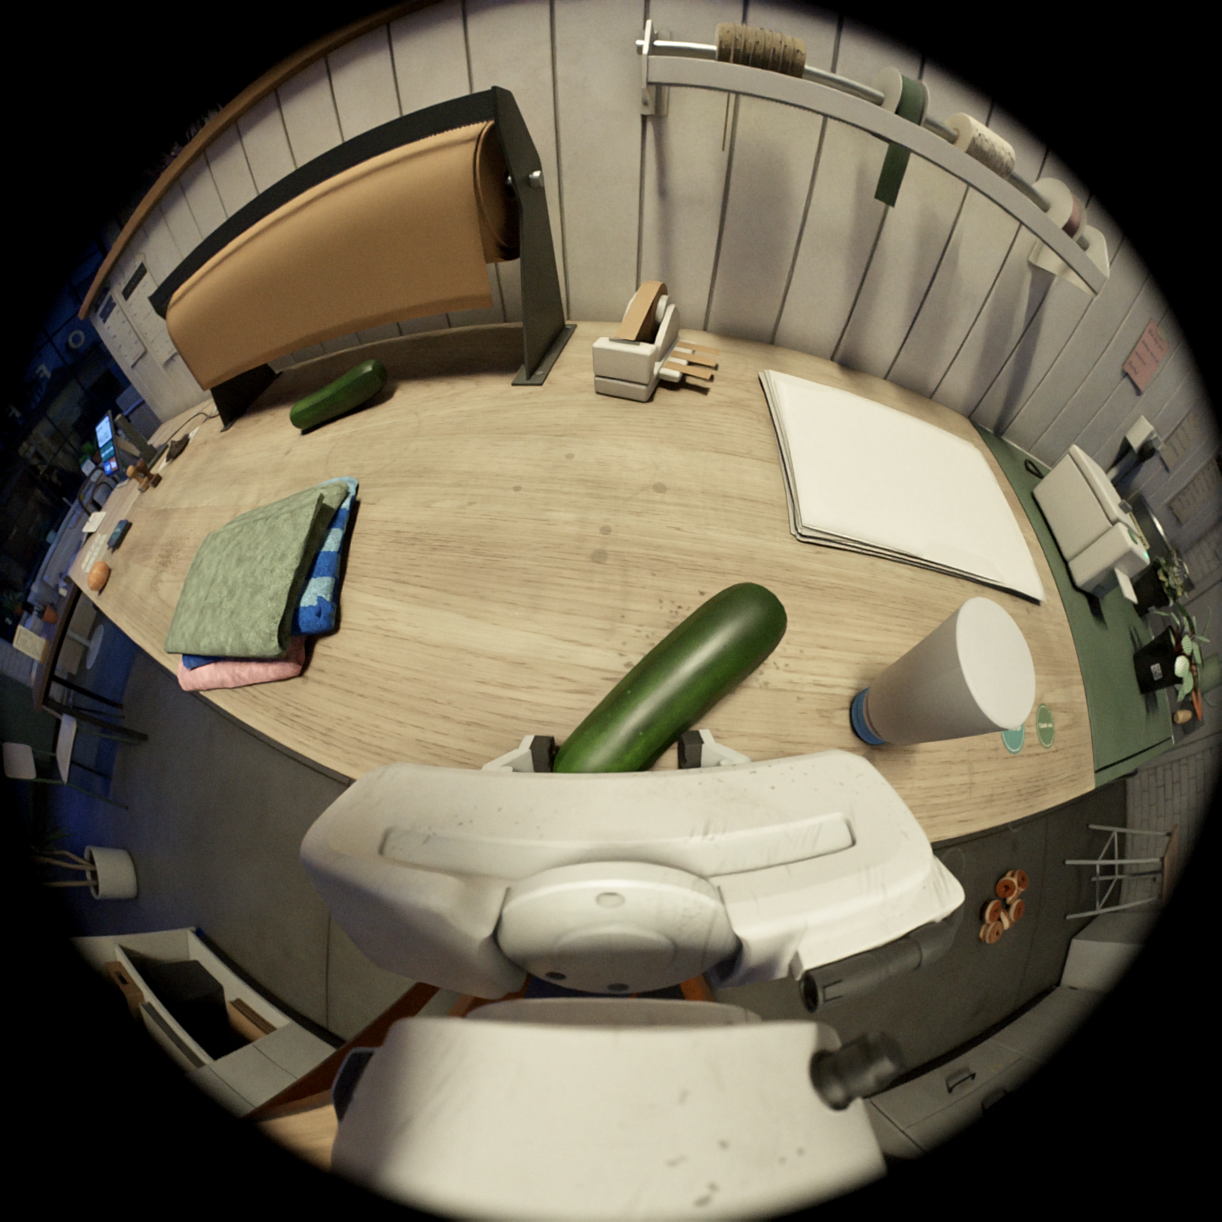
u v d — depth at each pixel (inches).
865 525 9.91
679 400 13.25
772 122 5.66
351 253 7.79
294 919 26.80
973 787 6.53
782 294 13.72
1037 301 6.56
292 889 28.97
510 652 8.65
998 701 3.60
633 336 11.14
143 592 9.58
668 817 3.93
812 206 8.94
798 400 12.94
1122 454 8.87
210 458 14.14
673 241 12.44
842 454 11.44
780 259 12.01
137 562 10.58
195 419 18.36
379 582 9.55
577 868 2.67
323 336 11.02
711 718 7.93
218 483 12.67
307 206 5.64
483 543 10.08
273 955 22.83
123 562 10.73
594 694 8.21
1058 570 10.06
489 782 4.70
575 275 14.78
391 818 3.71
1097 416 8.75
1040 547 10.64
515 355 15.31
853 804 3.55
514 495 10.89
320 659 8.45
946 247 7.62
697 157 8.18
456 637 8.81
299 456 12.72
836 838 3.18
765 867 3.02
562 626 8.95
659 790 4.48
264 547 7.99
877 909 2.18
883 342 14.03
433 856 3.29
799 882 2.62
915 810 6.53
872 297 12.02
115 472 14.10
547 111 6.42
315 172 4.39
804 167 7.26
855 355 15.44
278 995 19.22
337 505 9.74
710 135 7.02
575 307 16.58
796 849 3.18
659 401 13.18
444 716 7.91
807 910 2.30
